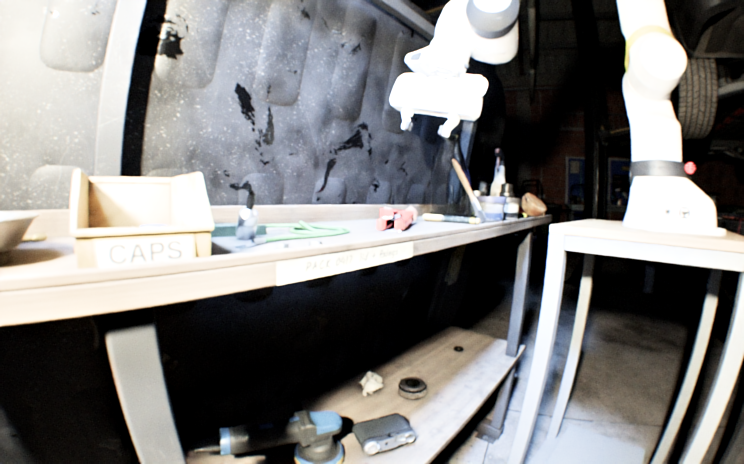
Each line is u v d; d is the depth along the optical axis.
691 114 1.280
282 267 0.264
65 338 0.381
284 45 0.548
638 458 0.530
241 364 0.677
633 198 0.531
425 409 0.719
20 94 0.268
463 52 0.578
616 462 0.542
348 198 0.797
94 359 0.424
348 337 0.956
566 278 3.389
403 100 0.647
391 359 0.990
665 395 1.029
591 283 0.762
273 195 0.632
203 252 0.227
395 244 0.382
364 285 0.946
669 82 0.417
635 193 0.525
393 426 0.585
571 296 2.706
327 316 0.862
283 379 0.799
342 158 0.745
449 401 0.749
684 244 0.358
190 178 0.263
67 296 0.142
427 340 1.135
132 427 0.178
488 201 0.782
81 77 0.326
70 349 0.389
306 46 0.584
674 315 1.934
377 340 1.092
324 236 0.423
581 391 1.224
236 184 0.569
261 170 0.600
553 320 0.535
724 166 4.580
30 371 0.333
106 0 0.310
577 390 1.239
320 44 0.608
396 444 0.553
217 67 0.476
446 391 0.797
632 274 3.396
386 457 0.551
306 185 0.691
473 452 0.940
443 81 0.589
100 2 0.305
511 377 0.972
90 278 0.154
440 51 0.578
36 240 0.257
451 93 0.581
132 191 0.302
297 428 0.506
